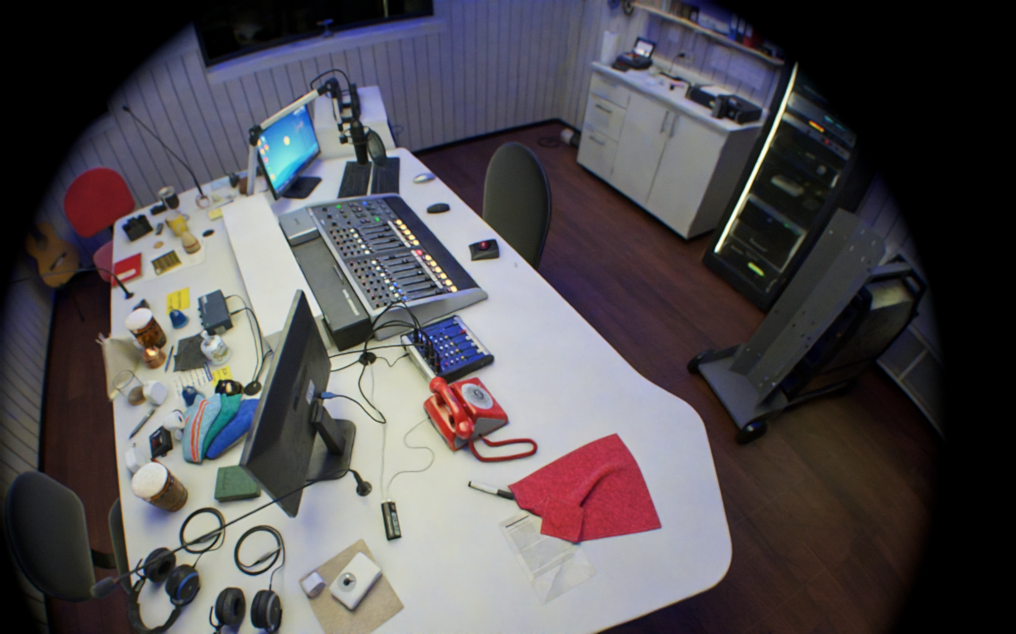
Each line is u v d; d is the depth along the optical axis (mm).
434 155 3826
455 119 3698
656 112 2674
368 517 1165
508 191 1950
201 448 1226
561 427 1318
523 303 1622
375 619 1020
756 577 1769
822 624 1638
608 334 2561
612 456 1257
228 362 1476
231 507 1180
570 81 3793
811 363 1932
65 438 2182
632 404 1364
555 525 1141
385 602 1042
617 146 3121
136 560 1088
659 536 1128
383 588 1060
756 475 2040
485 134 3964
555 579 1071
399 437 1303
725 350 2218
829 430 2178
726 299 2743
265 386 903
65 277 2566
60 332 2666
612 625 1011
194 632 993
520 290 1663
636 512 1162
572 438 1297
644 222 3221
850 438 2147
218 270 1765
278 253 1551
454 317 1526
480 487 1194
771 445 2132
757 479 2028
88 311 2771
